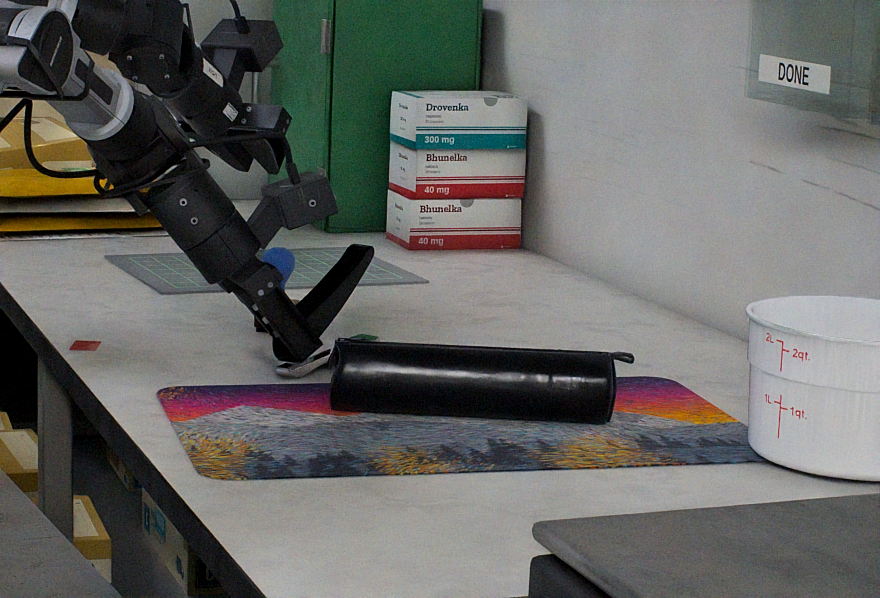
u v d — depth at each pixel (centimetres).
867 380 145.8
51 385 204.6
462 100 238.5
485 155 241.7
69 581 136.7
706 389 176.2
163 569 285.7
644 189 217.4
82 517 268.1
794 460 149.7
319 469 146.0
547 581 110.3
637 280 219.6
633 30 218.7
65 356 178.5
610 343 193.4
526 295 215.5
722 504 141.8
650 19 214.8
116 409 161.0
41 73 141.9
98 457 341.0
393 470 146.5
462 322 200.3
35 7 142.7
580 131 232.1
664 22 211.8
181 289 209.4
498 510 138.5
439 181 240.2
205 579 275.5
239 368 176.9
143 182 165.4
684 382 178.5
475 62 252.6
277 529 132.2
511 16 249.7
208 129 198.0
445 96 239.6
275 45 201.8
